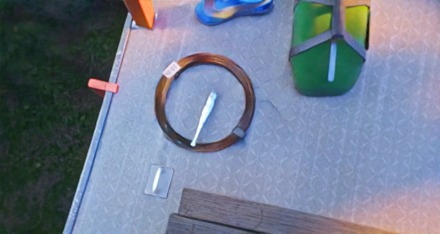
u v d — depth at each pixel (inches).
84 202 44.48
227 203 41.82
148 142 45.76
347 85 44.25
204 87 47.03
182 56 47.65
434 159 46.04
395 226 44.66
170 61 47.51
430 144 46.33
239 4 46.12
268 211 41.76
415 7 49.20
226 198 41.91
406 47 48.32
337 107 46.90
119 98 46.60
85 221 44.13
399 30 48.68
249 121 45.43
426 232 44.63
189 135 45.99
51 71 86.49
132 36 47.96
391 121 46.72
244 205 41.82
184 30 48.22
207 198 41.88
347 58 43.78
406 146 46.24
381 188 45.35
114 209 44.40
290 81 47.35
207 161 45.50
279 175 45.37
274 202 44.84
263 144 45.96
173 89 46.92
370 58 48.02
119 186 44.84
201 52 47.78
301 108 46.80
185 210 41.62
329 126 46.48
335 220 41.74
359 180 45.45
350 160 45.83
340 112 46.80
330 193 45.13
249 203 41.87
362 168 45.70
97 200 44.54
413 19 48.94
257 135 46.14
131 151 45.54
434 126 46.70
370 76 47.63
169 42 47.92
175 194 44.79
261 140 46.04
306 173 45.47
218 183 45.09
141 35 48.00
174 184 44.98
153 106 46.51
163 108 45.72
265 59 47.78
